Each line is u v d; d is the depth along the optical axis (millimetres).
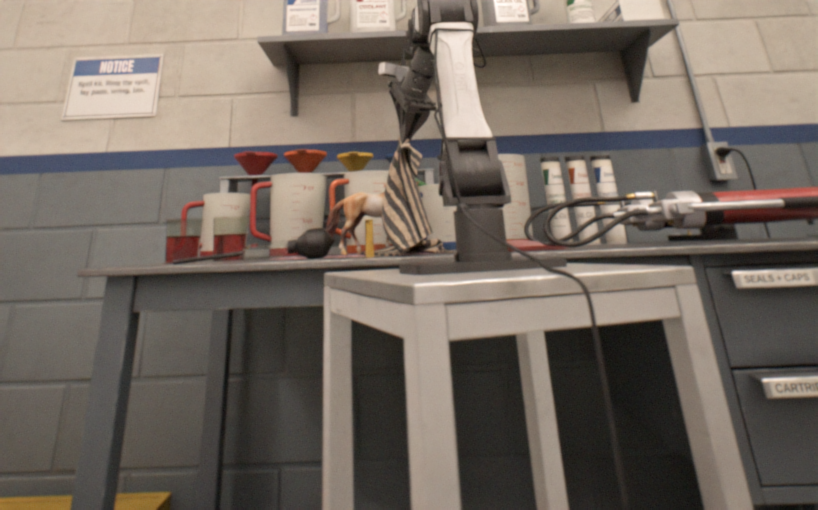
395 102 1176
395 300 497
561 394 1454
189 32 1925
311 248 999
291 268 908
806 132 1723
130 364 915
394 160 1129
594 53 1852
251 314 1552
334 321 691
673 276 550
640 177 1680
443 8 848
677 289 546
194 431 1441
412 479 426
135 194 1699
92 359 1516
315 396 1466
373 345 1512
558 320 494
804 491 801
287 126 1775
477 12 848
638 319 520
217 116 1796
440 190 699
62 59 1895
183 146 1757
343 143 1747
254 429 1439
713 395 512
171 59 1884
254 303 927
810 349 874
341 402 657
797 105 1760
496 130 1752
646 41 1680
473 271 610
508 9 1734
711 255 935
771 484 805
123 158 1746
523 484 1377
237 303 928
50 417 1462
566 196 1662
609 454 1401
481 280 485
